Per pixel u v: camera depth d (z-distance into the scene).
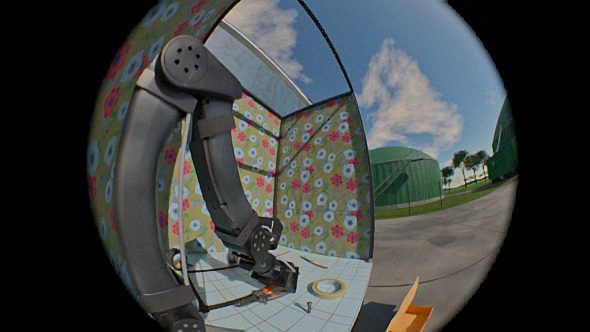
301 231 0.683
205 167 0.126
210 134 0.118
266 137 0.880
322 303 0.202
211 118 0.116
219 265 0.333
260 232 0.183
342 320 0.126
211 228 0.458
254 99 0.816
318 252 0.589
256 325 0.104
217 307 0.121
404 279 0.796
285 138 0.975
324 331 0.099
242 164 0.684
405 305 0.295
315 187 0.720
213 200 0.137
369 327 0.307
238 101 0.697
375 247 2.202
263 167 0.818
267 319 0.131
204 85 0.088
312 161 0.781
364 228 0.512
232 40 0.669
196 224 0.402
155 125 0.054
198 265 0.273
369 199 0.542
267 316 0.142
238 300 0.176
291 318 0.144
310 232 0.652
